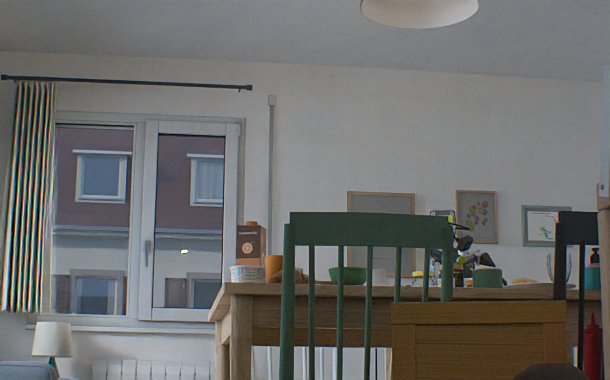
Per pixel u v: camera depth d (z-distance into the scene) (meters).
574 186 6.377
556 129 6.441
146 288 5.859
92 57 6.119
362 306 2.726
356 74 6.329
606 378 1.502
